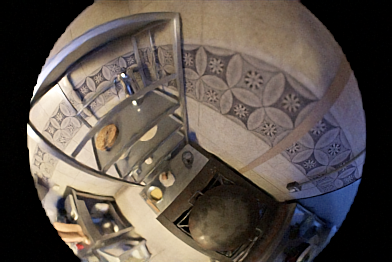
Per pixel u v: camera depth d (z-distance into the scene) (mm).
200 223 490
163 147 824
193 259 658
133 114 524
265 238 360
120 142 415
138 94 305
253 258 247
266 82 228
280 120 271
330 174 125
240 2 70
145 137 650
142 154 583
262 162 480
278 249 198
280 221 383
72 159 146
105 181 876
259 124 353
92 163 636
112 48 332
